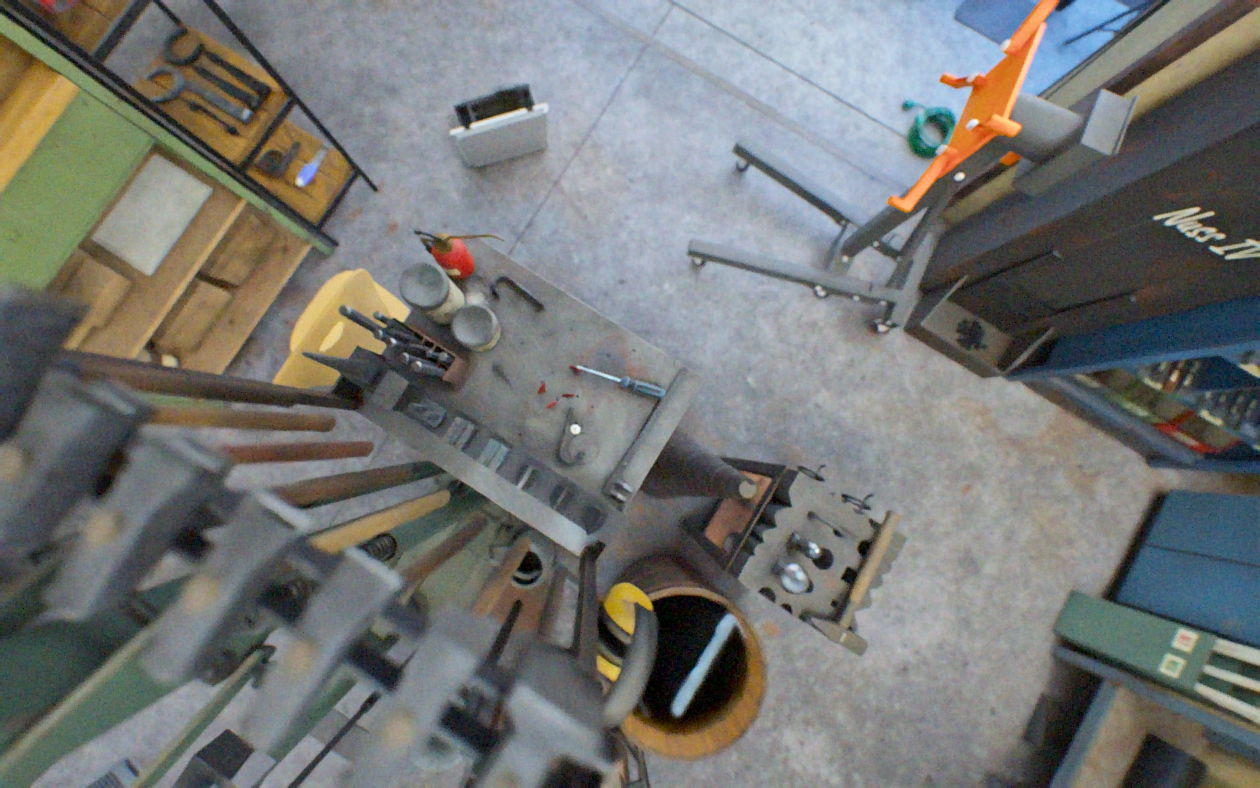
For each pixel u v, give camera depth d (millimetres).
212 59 1287
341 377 800
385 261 1781
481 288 903
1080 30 1878
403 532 676
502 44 1859
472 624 261
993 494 1719
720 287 1779
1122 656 1455
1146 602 1544
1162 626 1410
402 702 233
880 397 1747
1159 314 1309
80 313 285
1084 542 1706
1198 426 1600
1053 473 1727
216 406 1686
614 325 899
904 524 1708
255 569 244
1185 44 1033
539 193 1807
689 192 1811
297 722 251
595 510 741
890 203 1104
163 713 1638
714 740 1232
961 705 1655
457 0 1874
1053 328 1571
